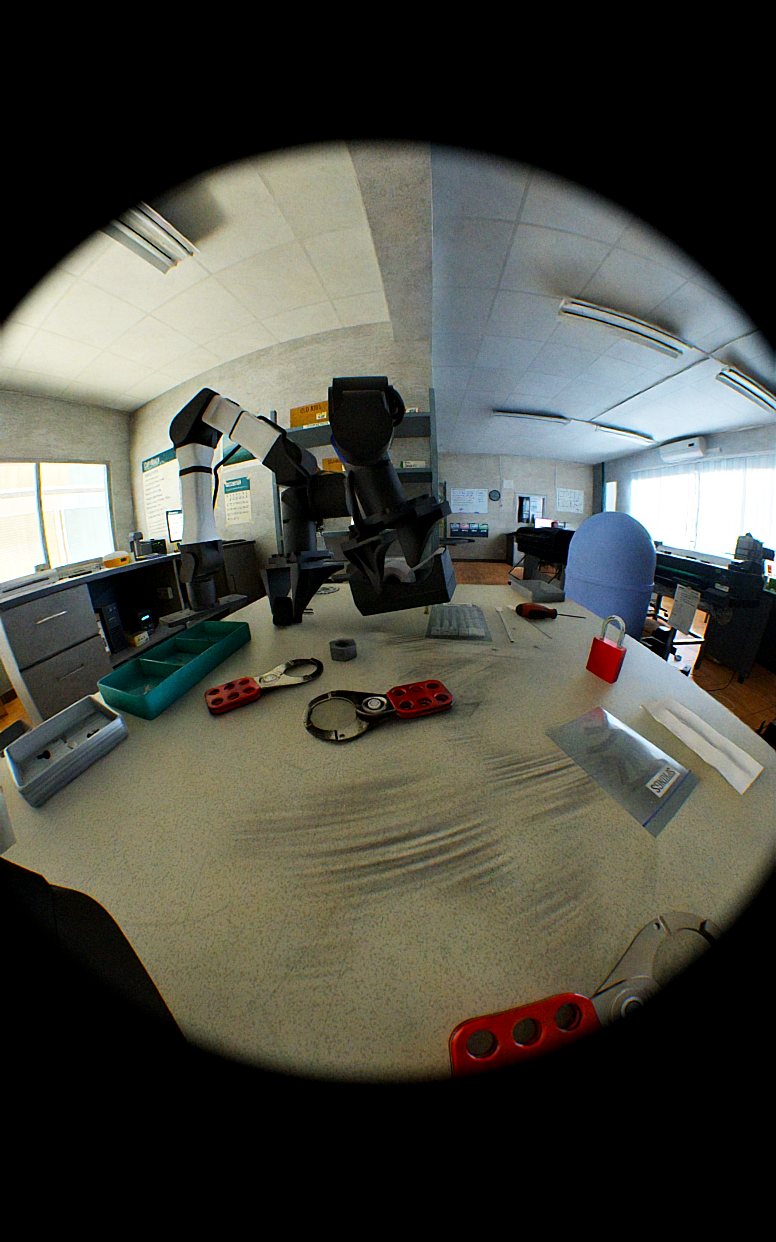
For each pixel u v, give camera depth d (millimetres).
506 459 5623
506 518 6092
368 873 96
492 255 720
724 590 834
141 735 172
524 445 4697
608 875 69
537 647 315
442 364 2143
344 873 96
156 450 2110
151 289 640
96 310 553
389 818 127
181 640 315
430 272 815
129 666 240
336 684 263
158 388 1766
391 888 88
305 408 1549
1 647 531
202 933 55
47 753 113
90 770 123
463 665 288
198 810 120
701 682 1152
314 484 388
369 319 1458
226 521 2254
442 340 1724
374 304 1279
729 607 814
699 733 124
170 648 309
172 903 64
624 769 120
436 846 108
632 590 864
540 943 52
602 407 2356
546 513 5846
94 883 55
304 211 451
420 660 305
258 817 123
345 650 304
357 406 209
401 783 151
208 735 185
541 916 63
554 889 73
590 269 583
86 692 800
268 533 2231
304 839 113
